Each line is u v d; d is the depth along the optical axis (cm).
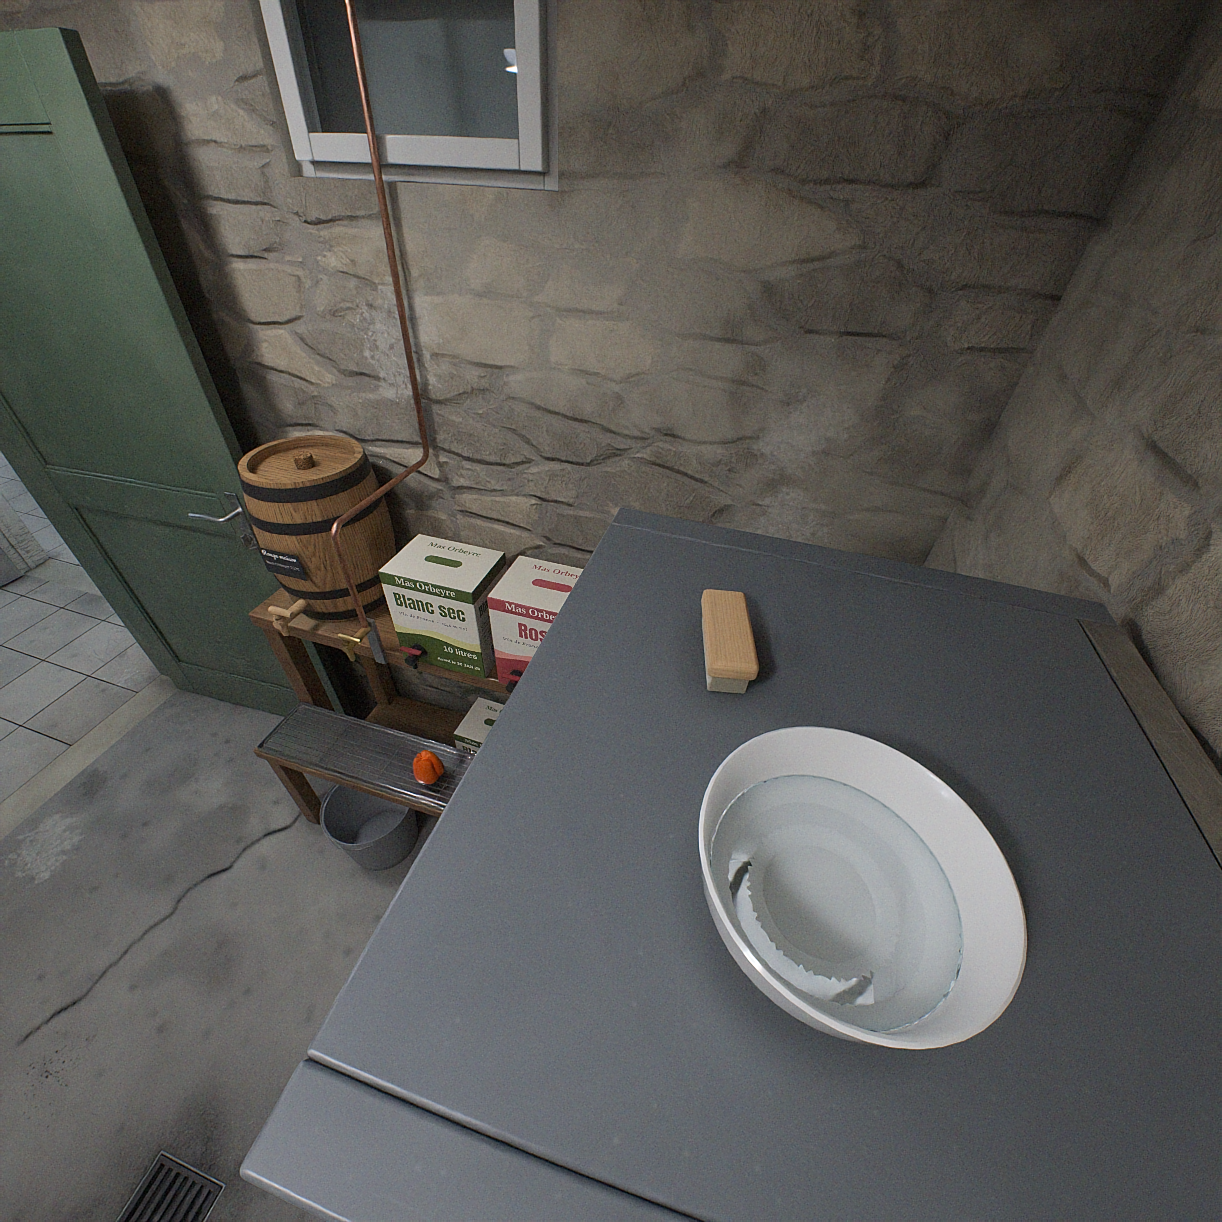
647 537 61.1
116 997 141.2
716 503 125.1
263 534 123.5
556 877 31.4
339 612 139.5
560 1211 20.8
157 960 148.9
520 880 31.1
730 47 76.5
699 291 98.5
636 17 77.1
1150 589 54.3
